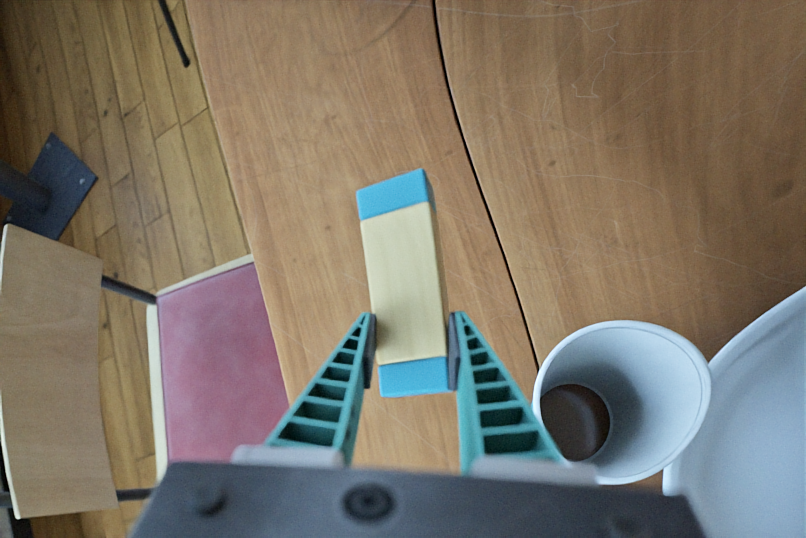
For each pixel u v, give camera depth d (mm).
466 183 244
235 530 65
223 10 307
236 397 663
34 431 551
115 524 1470
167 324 709
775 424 183
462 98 235
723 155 187
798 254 180
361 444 314
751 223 185
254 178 320
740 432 188
